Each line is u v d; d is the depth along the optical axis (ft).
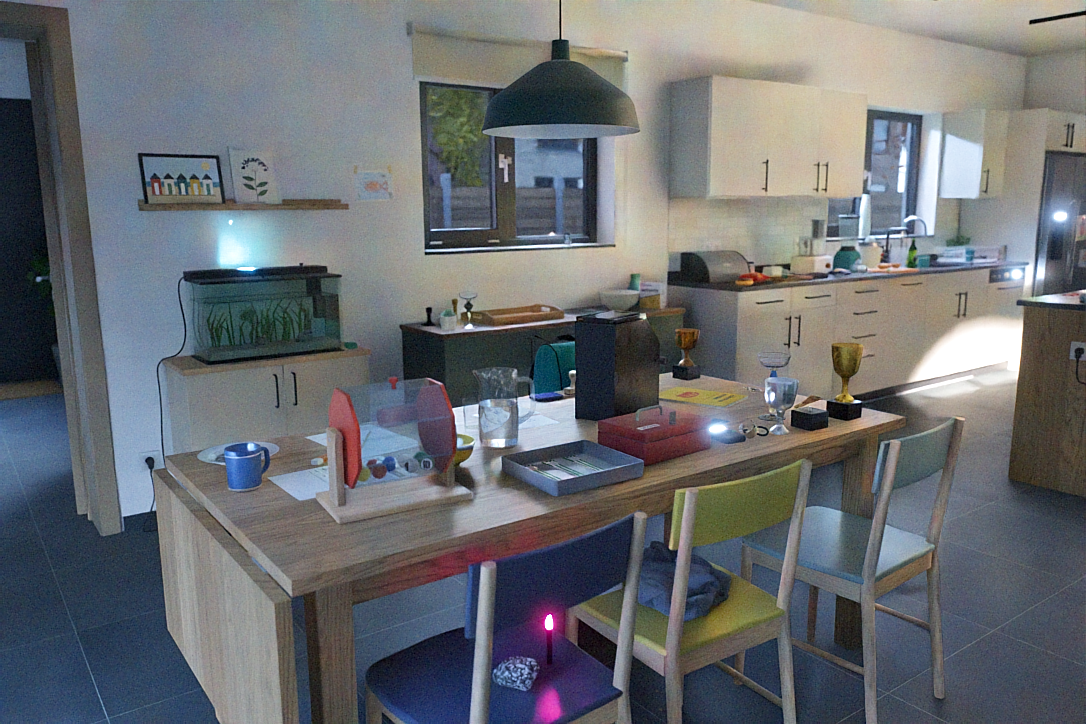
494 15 14.543
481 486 6.375
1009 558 10.965
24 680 8.284
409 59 13.733
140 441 12.116
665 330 15.981
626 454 6.722
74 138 11.078
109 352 11.716
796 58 19.298
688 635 6.065
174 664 8.555
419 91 14.445
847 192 19.242
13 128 22.446
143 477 12.208
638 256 17.282
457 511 5.850
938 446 7.205
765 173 17.506
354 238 13.603
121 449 11.981
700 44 17.480
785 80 19.181
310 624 5.192
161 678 8.300
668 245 17.710
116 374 11.807
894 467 6.691
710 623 6.237
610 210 16.831
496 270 15.292
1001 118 22.815
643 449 6.815
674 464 6.885
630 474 6.477
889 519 12.367
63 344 12.317
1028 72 25.452
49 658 8.690
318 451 7.340
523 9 14.866
